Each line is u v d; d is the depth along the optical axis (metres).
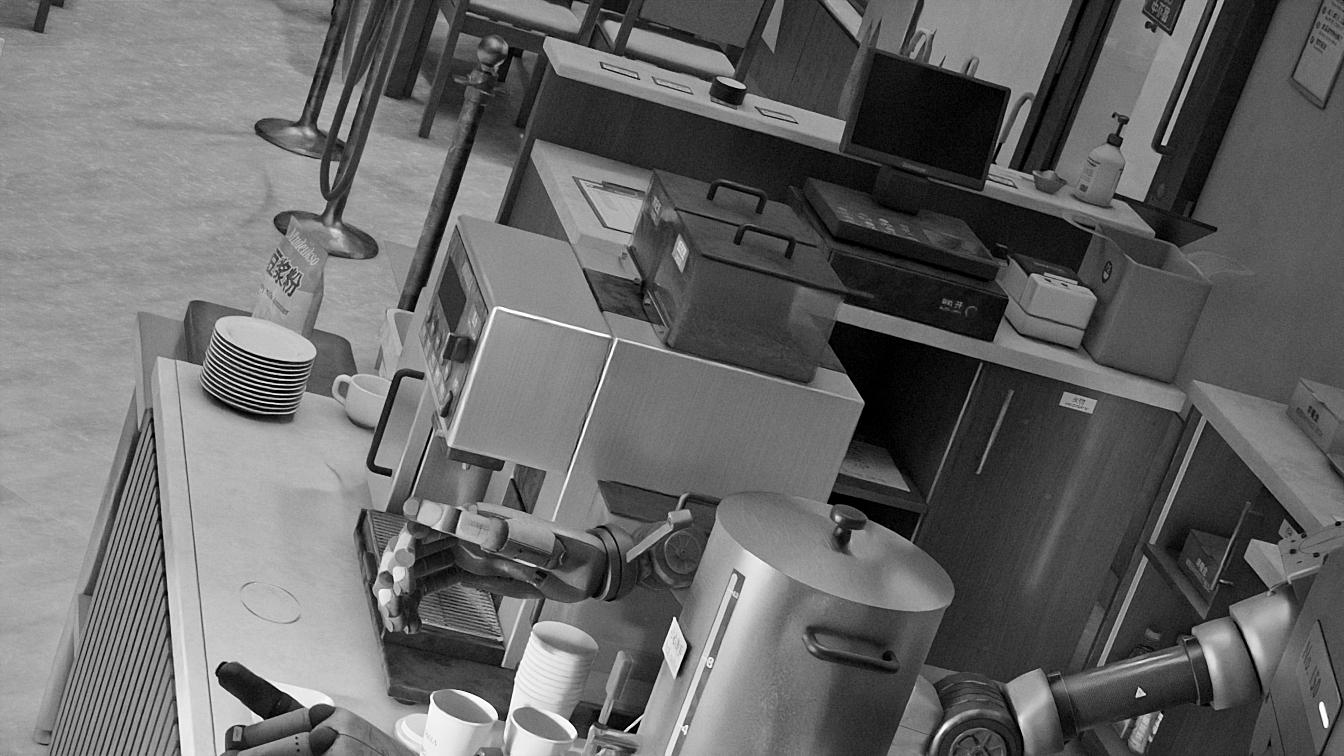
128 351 7.251
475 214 9.252
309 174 9.067
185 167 8.729
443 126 10.066
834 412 3.929
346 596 4.105
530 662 3.750
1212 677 3.815
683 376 3.872
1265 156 7.624
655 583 3.710
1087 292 6.715
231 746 2.772
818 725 3.199
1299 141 7.470
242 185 8.750
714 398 3.892
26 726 5.403
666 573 3.682
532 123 6.874
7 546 6.052
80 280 7.589
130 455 5.183
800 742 3.204
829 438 3.942
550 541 3.605
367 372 5.239
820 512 3.322
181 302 7.684
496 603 4.082
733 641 3.199
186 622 3.869
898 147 6.672
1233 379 7.504
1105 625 6.862
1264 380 7.350
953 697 3.840
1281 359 7.293
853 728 3.216
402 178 9.350
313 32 10.651
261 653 3.859
